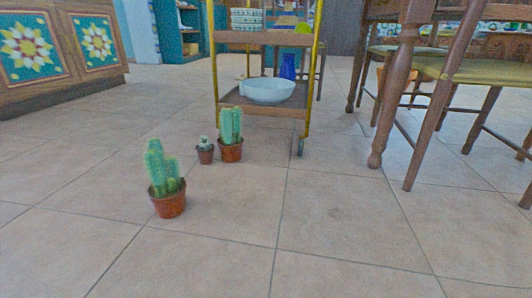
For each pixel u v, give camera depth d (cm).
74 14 165.1
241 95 124.8
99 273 55.2
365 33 137.6
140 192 81.9
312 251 61.9
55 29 153.8
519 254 62.0
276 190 84.9
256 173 94.3
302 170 96.9
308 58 426.6
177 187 71.3
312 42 85.3
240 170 96.0
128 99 179.8
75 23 166.4
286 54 132.0
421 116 159.2
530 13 56.7
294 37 85.7
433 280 55.3
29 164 96.1
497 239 66.6
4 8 126.1
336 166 100.0
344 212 75.3
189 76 261.4
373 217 73.5
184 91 203.9
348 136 127.6
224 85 226.5
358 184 88.9
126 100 177.4
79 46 170.9
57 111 152.7
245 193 83.0
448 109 104.8
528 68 75.1
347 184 88.8
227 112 90.5
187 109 161.7
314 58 87.4
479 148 117.7
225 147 96.5
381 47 138.2
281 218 72.5
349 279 55.1
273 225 69.9
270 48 311.1
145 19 302.9
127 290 51.8
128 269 56.3
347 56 471.8
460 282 55.0
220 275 55.4
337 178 92.2
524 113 169.3
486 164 103.8
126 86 215.9
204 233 66.6
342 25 447.3
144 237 64.8
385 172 96.6
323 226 69.8
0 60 127.1
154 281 53.8
